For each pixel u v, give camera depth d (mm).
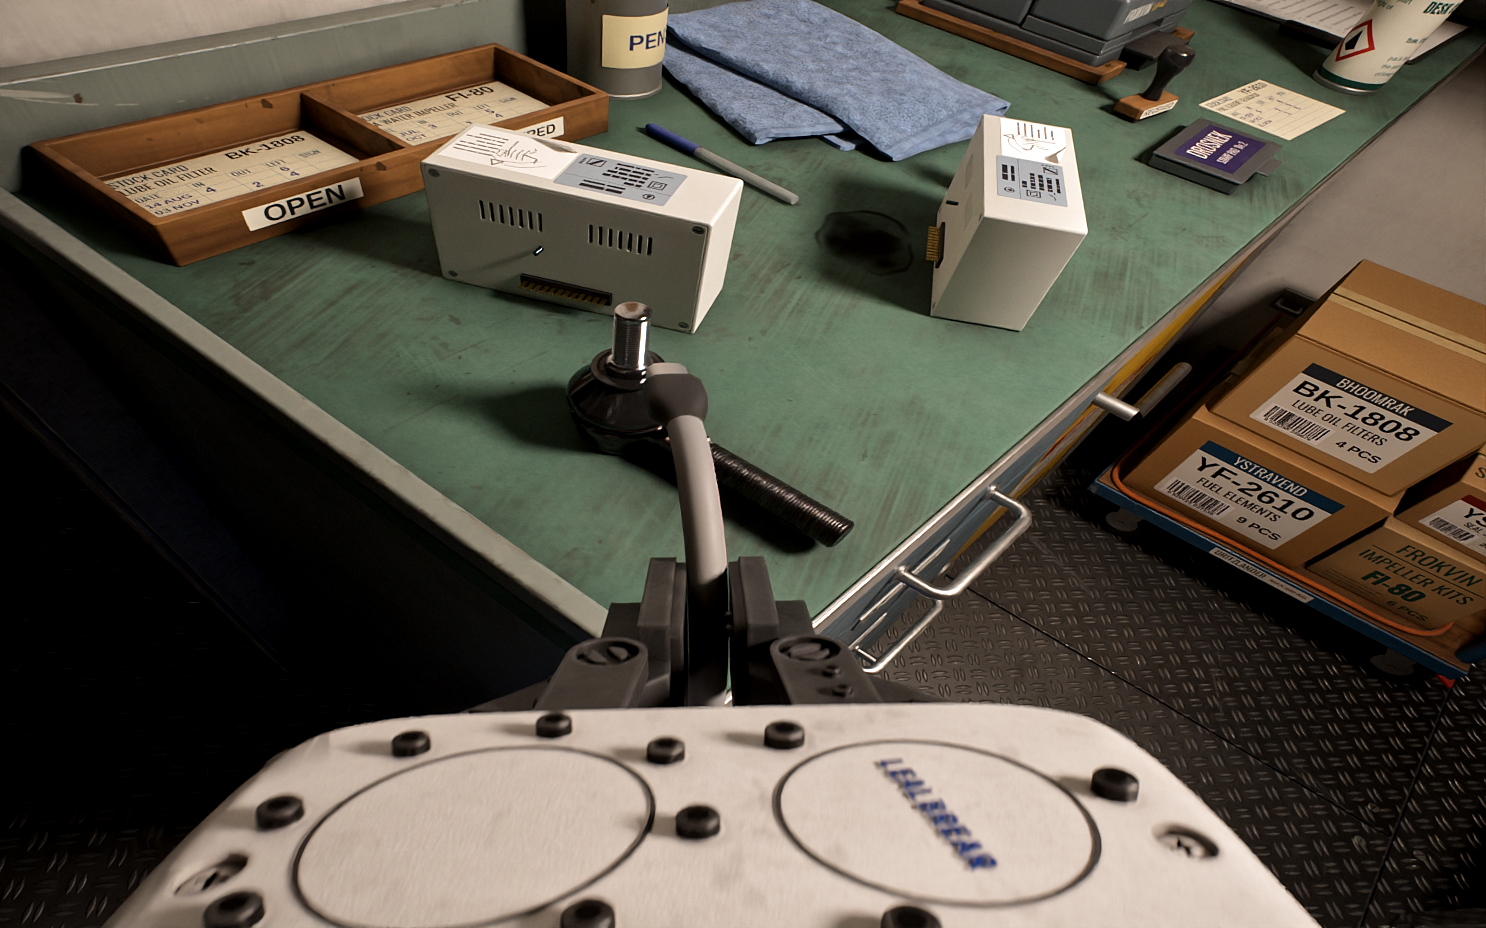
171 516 795
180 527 814
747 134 644
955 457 445
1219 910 70
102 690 1141
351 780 88
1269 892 73
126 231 483
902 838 76
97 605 1222
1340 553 1299
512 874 71
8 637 1175
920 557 601
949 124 681
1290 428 1216
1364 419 1142
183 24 517
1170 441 1319
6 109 465
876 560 393
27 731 1095
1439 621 1281
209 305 453
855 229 584
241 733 1125
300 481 490
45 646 1172
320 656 1196
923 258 570
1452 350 1132
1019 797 84
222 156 539
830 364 483
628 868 71
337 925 66
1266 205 688
